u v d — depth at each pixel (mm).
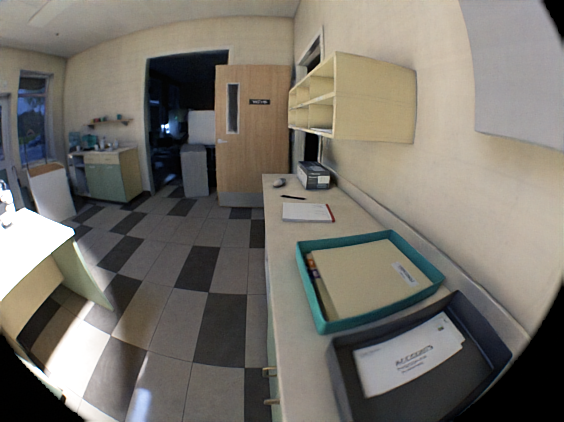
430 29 337
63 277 688
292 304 334
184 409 272
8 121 971
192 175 2942
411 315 206
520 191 133
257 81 2345
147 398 256
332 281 364
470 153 284
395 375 118
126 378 324
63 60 2014
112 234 1671
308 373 171
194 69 7125
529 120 85
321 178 1034
